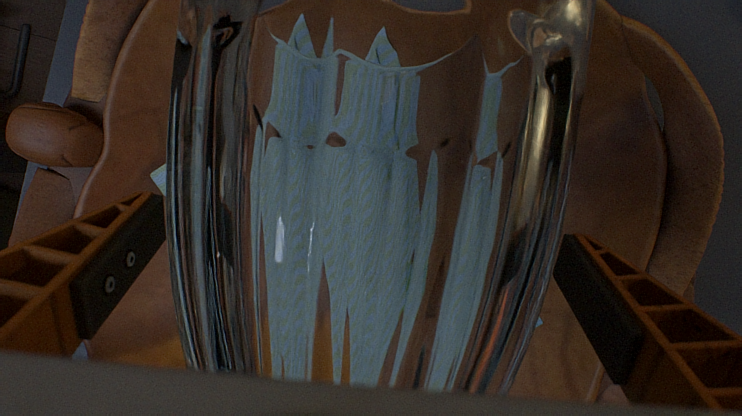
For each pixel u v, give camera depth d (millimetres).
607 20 226
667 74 225
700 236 243
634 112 256
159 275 309
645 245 252
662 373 71
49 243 82
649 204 253
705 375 75
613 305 82
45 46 1172
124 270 86
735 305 308
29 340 64
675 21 300
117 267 83
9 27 1178
